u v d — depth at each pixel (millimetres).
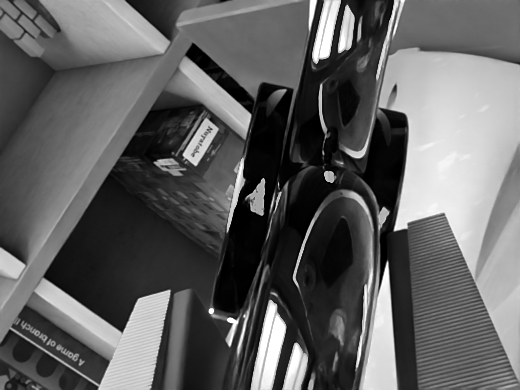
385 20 92
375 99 92
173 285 1922
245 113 1581
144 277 1889
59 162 1532
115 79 1575
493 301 478
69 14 1546
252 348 65
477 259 482
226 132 1603
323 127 88
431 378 75
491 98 496
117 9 1460
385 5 92
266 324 65
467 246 485
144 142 1652
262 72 646
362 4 92
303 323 64
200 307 96
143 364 89
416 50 531
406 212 504
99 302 1841
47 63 1773
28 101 1760
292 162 85
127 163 1705
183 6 1560
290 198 71
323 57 92
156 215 1899
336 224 68
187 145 1567
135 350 91
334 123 89
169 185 1694
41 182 1534
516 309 476
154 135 1641
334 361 63
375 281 68
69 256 1808
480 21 485
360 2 91
